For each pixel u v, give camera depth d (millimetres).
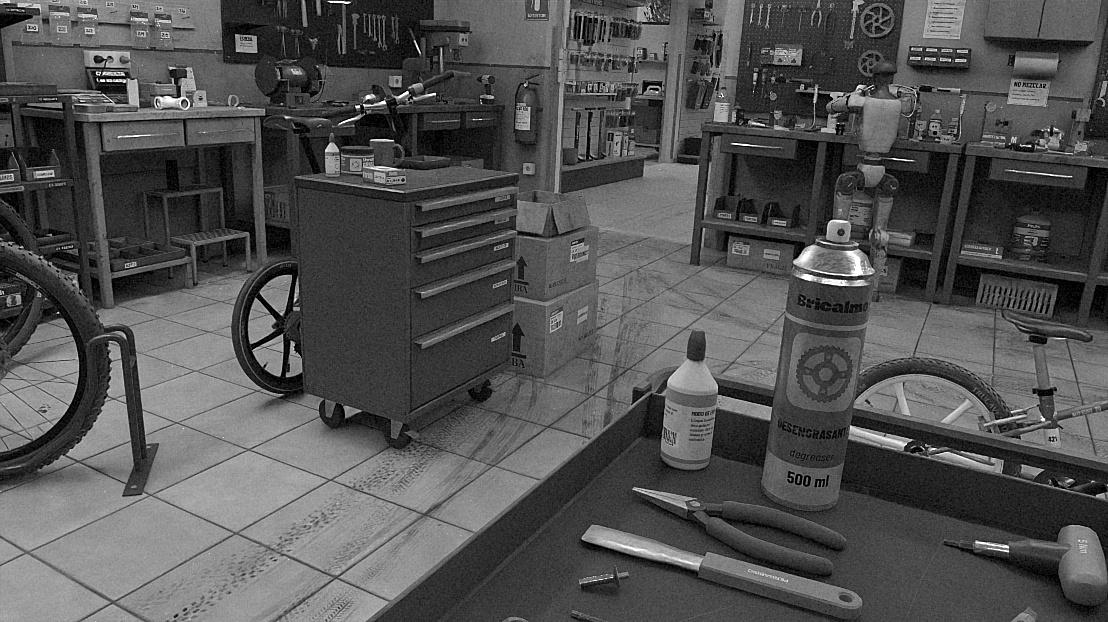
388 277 2296
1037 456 684
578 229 3323
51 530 1978
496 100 6357
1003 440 699
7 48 3594
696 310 4218
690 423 707
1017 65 4499
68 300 2096
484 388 2880
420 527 2099
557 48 6049
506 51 6216
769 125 5083
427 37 5993
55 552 1891
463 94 6490
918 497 689
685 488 690
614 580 546
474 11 6270
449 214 2402
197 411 2704
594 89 8430
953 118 4700
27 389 2794
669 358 3470
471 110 5829
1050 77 4567
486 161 6530
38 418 2579
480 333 2677
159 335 3414
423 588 486
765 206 5113
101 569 1841
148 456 2367
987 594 559
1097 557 562
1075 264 4417
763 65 5309
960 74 4787
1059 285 4787
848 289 609
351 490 2261
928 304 4581
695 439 712
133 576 1825
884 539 625
